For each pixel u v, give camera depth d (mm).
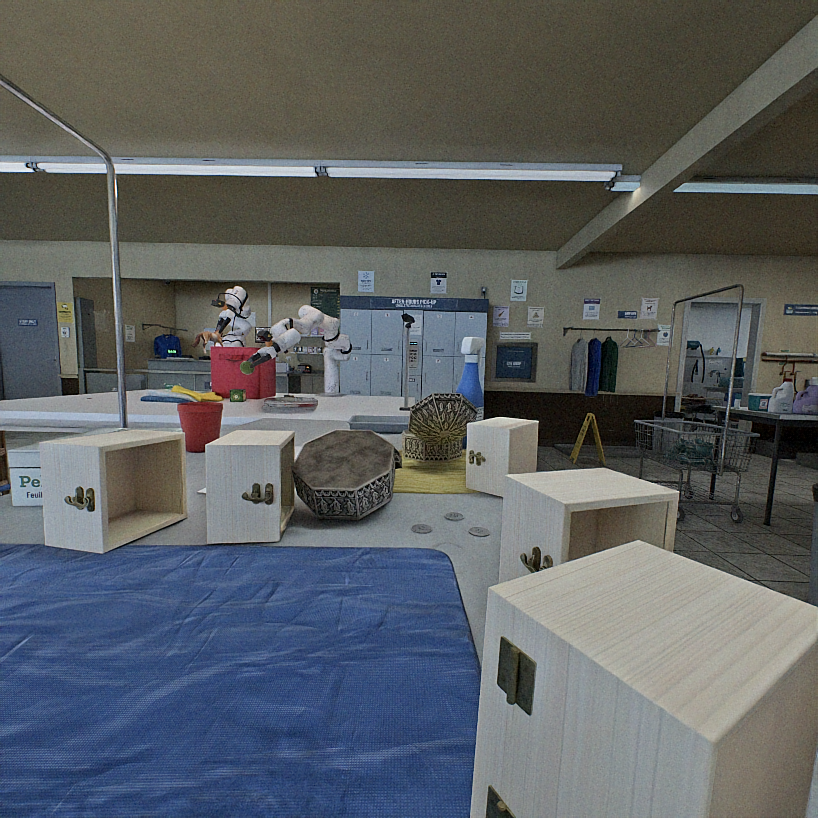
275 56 2116
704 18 1819
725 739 88
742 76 2162
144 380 5739
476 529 450
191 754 180
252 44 2041
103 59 2172
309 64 2165
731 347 9366
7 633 255
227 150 3063
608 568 163
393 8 1814
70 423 1448
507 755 134
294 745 186
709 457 2783
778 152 2876
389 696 215
